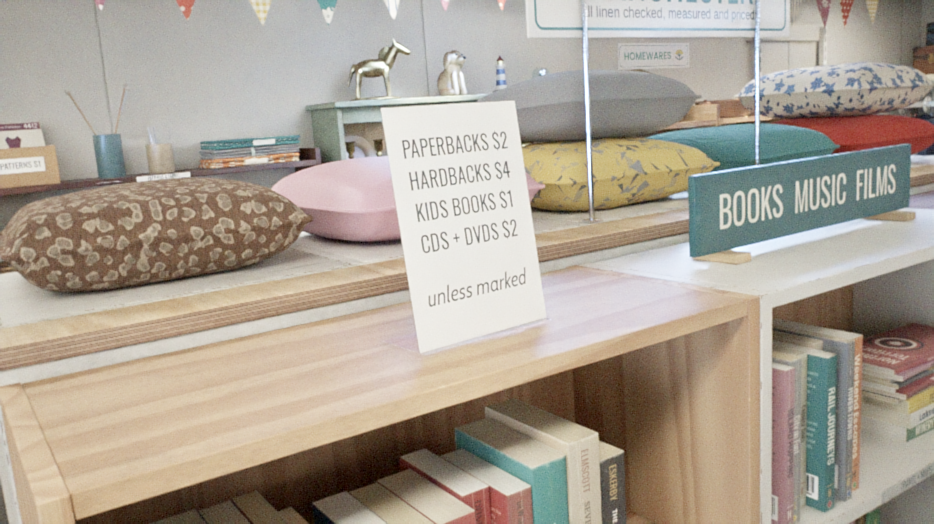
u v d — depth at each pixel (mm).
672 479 933
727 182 989
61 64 2447
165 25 2604
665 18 1246
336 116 2731
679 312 771
